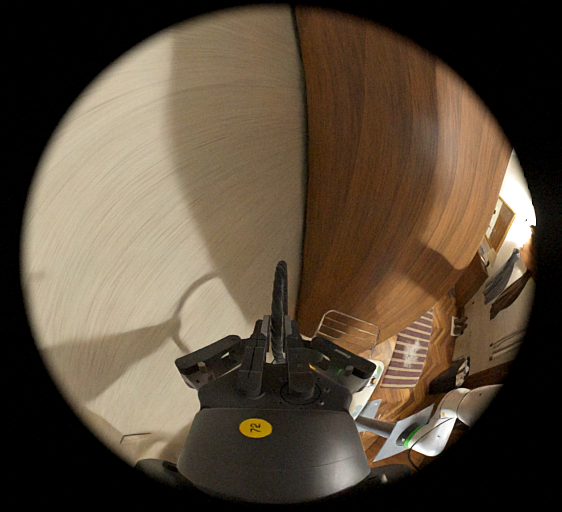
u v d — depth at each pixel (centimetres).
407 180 24.5
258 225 31.3
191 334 23.4
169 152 10.8
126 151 6.1
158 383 15.6
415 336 108.4
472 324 54.0
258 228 31.7
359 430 52.1
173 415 17.7
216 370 9.3
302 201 46.9
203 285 23.3
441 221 23.7
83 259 5.1
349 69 8.9
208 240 21.4
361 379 7.3
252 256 33.5
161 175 11.5
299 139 31.3
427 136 12.6
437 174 17.5
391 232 35.9
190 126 10.9
